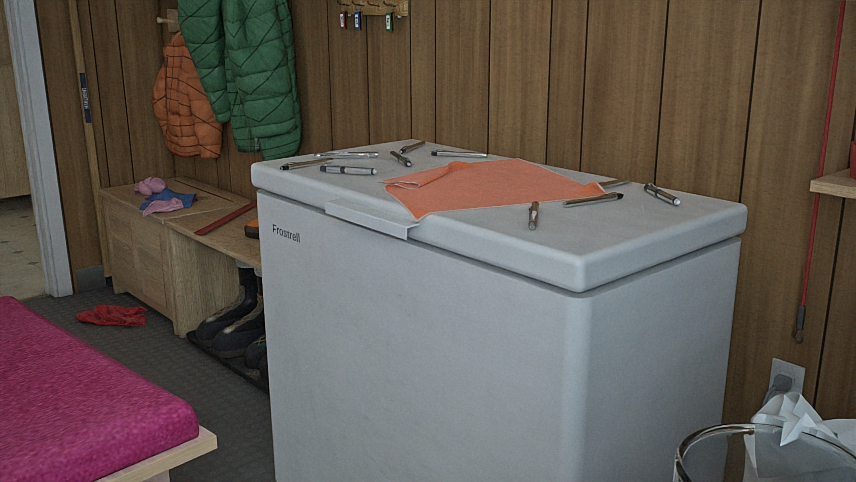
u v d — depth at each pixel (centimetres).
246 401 255.9
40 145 325.5
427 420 153.2
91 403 150.1
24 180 474.0
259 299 292.8
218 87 285.9
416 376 153.1
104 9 331.6
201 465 221.3
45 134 325.9
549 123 198.8
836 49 140.6
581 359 123.5
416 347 151.4
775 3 152.5
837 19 144.9
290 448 196.8
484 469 143.4
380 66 242.9
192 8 275.1
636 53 176.9
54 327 184.8
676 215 140.0
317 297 174.1
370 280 158.3
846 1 143.2
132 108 347.8
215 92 286.6
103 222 344.4
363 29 245.6
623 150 184.2
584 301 120.8
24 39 313.5
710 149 168.2
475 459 144.7
